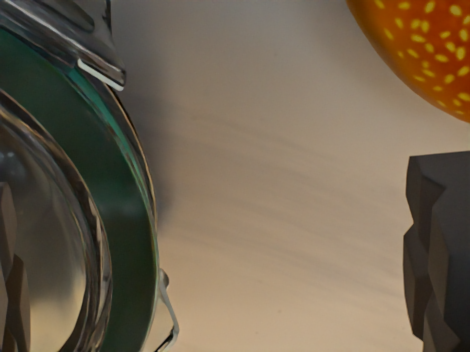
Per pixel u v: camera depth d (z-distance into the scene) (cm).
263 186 28.4
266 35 26.3
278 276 29.8
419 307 11.0
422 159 10.5
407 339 31.2
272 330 30.7
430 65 23.3
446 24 22.6
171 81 26.7
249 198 28.5
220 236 29.0
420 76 23.7
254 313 30.4
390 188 28.6
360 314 30.6
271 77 26.8
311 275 29.8
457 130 27.8
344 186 28.5
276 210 28.7
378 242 29.4
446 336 10.1
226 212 28.7
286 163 28.1
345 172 28.3
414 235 11.3
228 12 25.9
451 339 10.0
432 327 10.3
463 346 9.9
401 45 23.2
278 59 26.6
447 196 10.0
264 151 27.8
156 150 27.7
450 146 28.1
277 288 30.0
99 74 19.8
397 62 23.7
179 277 29.6
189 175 28.1
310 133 27.7
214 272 29.6
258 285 29.9
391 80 27.0
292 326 30.7
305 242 29.3
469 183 10.1
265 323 30.6
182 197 28.4
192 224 28.8
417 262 11.0
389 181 28.5
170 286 29.8
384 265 29.8
